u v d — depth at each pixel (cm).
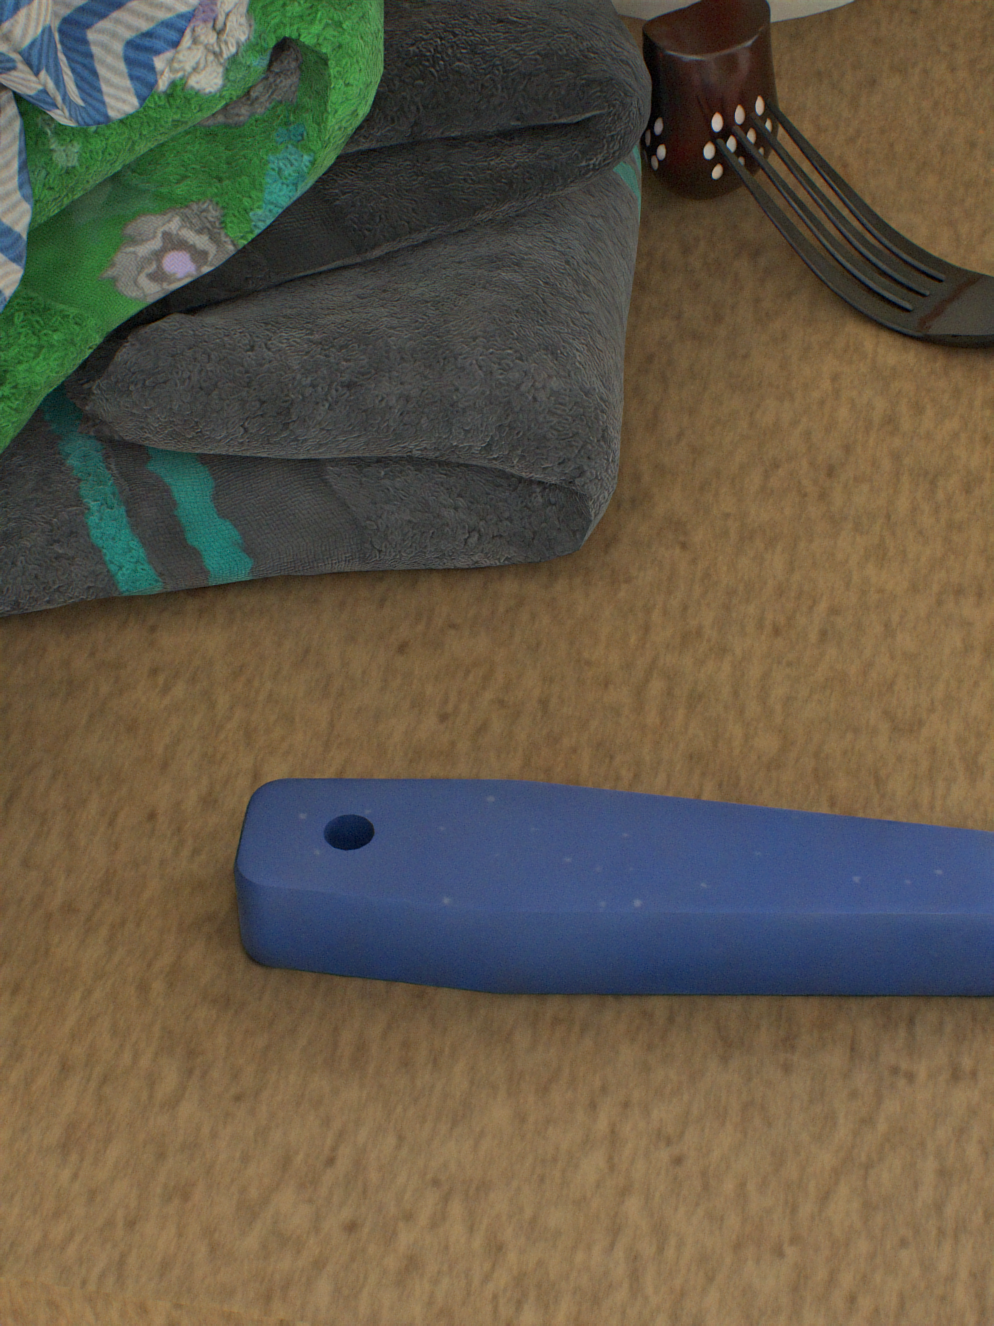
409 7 62.8
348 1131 50.3
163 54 56.8
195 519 59.0
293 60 58.6
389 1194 49.4
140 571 58.8
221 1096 50.9
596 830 52.2
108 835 55.2
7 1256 48.6
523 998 52.3
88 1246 48.7
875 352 65.1
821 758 56.4
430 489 59.4
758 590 59.7
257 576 59.3
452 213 60.7
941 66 73.0
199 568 58.8
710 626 59.0
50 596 58.7
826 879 51.3
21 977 52.8
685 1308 47.7
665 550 60.6
